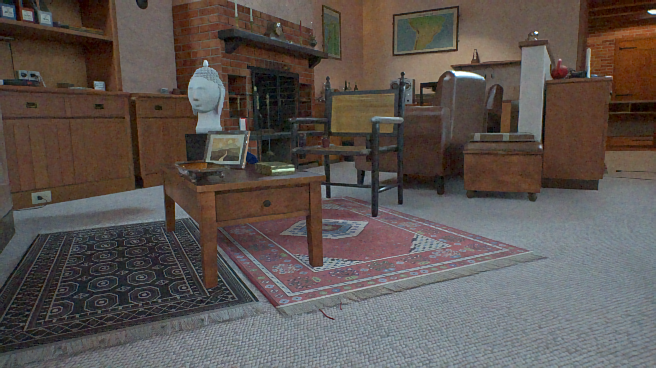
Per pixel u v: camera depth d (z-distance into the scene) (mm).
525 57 3073
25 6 2875
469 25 7195
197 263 1602
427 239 1865
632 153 5949
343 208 2556
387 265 1542
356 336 1051
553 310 1172
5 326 1125
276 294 1301
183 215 2470
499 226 2088
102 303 1259
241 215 1390
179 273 1499
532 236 1903
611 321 1103
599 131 2991
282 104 5273
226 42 4058
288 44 4639
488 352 968
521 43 3054
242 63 4298
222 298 1279
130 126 3519
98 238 1981
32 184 2801
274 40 4419
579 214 2312
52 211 2655
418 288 1342
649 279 1380
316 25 6641
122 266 1584
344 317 1153
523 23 6810
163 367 932
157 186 3636
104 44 3368
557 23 6591
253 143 3986
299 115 5190
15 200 2718
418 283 1372
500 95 4167
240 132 1765
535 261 1572
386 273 1462
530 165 2642
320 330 1084
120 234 2046
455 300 1248
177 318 1153
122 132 3347
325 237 1927
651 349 968
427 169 3013
